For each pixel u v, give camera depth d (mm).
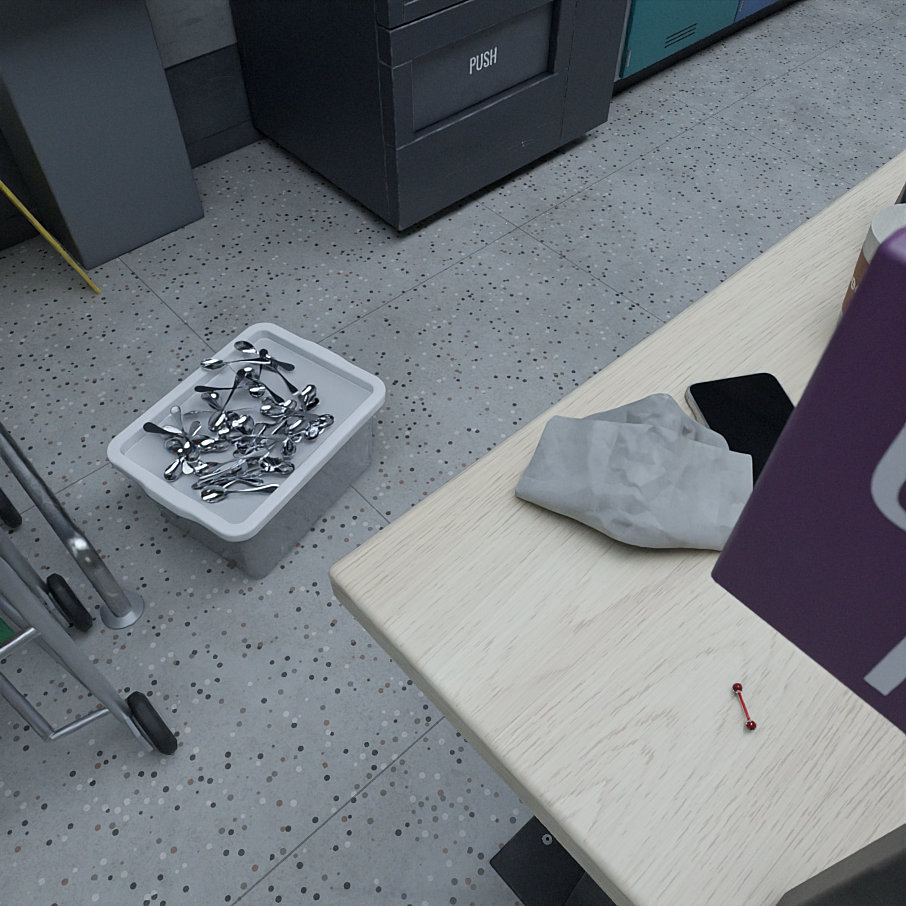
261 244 2215
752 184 2420
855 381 188
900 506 198
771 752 438
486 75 2066
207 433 1538
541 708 452
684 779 429
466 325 2025
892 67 2878
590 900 1080
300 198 2349
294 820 1303
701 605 492
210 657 1473
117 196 2063
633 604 492
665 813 418
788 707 454
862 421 193
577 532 524
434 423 1825
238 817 1304
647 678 463
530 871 1247
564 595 495
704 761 435
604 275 2151
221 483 1446
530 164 2471
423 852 1276
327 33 1927
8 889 1237
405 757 1366
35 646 1482
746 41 2988
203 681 1445
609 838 410
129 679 1445
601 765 433
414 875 1255
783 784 428
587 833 412
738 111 2679
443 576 503
